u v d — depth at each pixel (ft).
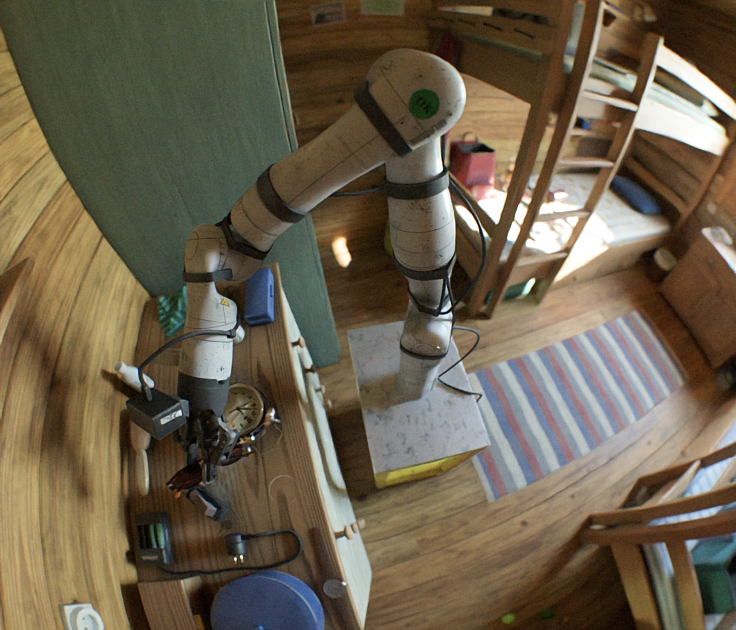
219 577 1.395
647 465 3.873
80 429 1.420
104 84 1.181
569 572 3.123
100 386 1.749
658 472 3.335
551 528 3.560
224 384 1.267
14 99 0.739
